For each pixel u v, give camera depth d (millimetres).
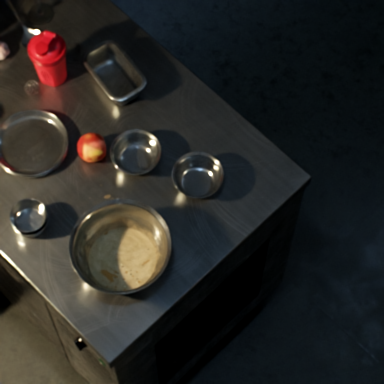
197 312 2699
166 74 2669
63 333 2745
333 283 3393
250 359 3286
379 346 3304
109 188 2534
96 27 2729
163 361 2802
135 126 2606
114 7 2756
